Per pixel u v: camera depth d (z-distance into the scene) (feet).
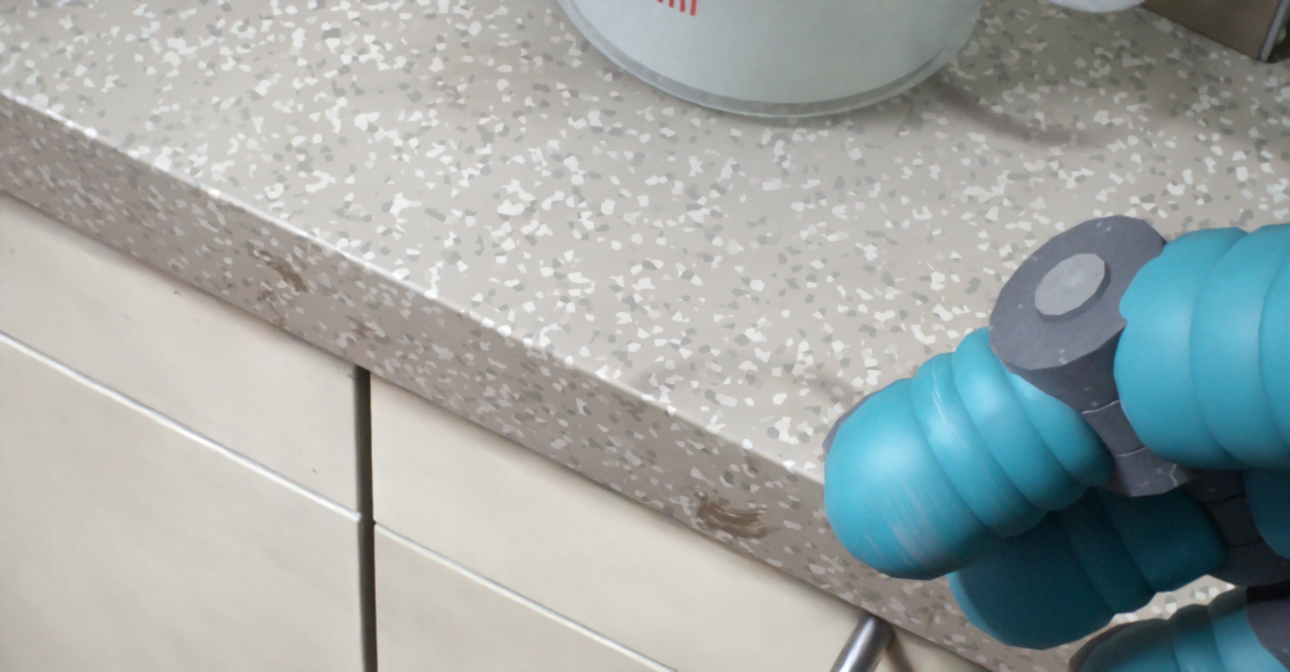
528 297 1.825
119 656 2.967
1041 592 0.533
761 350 1.814
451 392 1.901
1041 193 1.911
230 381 2.343
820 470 1.764
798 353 1.815
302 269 1.873
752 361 1.809
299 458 2.388
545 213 1.866
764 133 1.922
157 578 2.747
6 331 2.488
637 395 1.789
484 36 1.954
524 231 1.856
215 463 2.479
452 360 1.867
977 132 1.938
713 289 1.840
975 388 0.496
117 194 1.920
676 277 1.844
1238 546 0.533
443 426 2.220
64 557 2.830
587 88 1.933
